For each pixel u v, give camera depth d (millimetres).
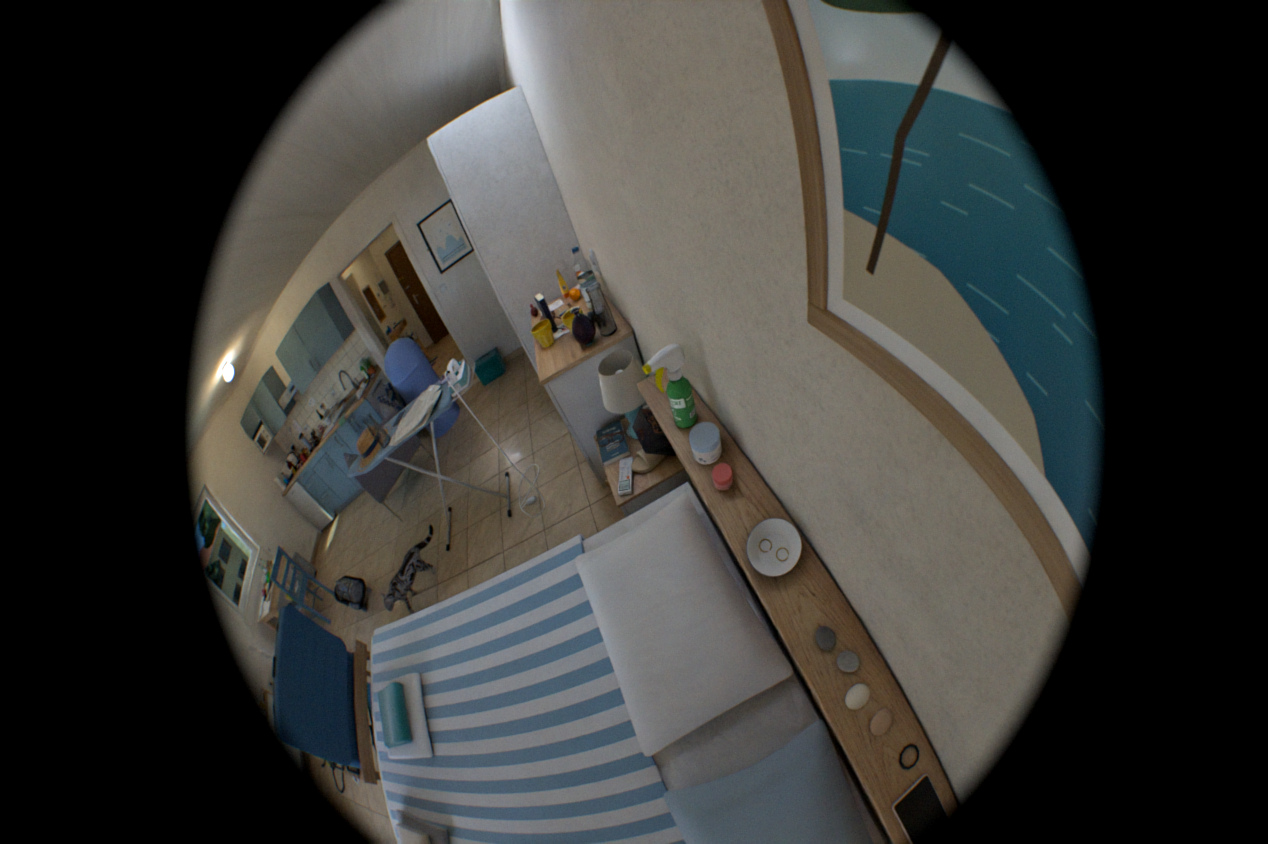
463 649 939
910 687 249
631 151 468
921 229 115
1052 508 59
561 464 2177
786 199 229
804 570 462
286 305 1705
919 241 121
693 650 694
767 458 548
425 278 2574
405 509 2430
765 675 625
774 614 435
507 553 1821
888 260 154
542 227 1618
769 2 82
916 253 128
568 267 1821
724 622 716
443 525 2143
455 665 896
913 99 65
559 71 525
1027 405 77
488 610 1033
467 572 1801
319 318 1893
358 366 2640
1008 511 98
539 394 2831
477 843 379
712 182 319
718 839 340
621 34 251
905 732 218
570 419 1454
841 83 100
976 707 109
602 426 1548
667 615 775
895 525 254
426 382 2701
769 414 472
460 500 2264
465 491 2313
